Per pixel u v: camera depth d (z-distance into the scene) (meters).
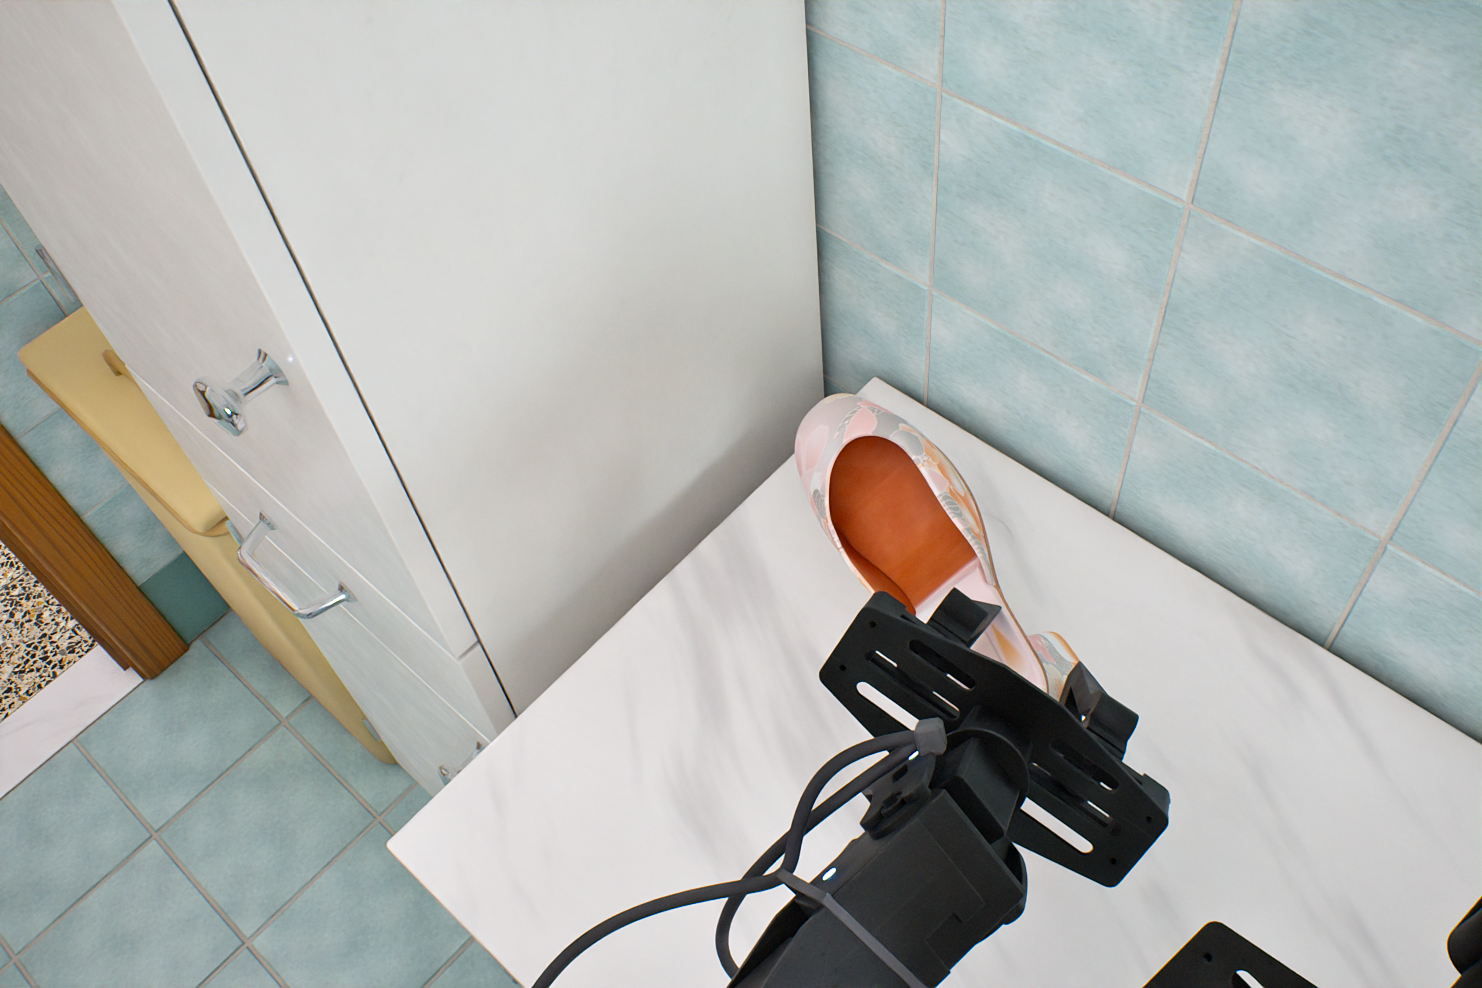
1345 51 0.524
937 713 0.547
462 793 0.751
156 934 1.536
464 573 0.748
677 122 0.685
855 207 0.819
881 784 0.480
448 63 0.550
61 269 0.878
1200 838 0.703
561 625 0.861
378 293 0.587
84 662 1.767
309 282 0.554
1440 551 0.664
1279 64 0.549
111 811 1.634
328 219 0.544
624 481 0.828
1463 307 0.563
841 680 0.558
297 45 0.490
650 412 0.810
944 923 0.428
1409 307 0.584
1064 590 0.800
